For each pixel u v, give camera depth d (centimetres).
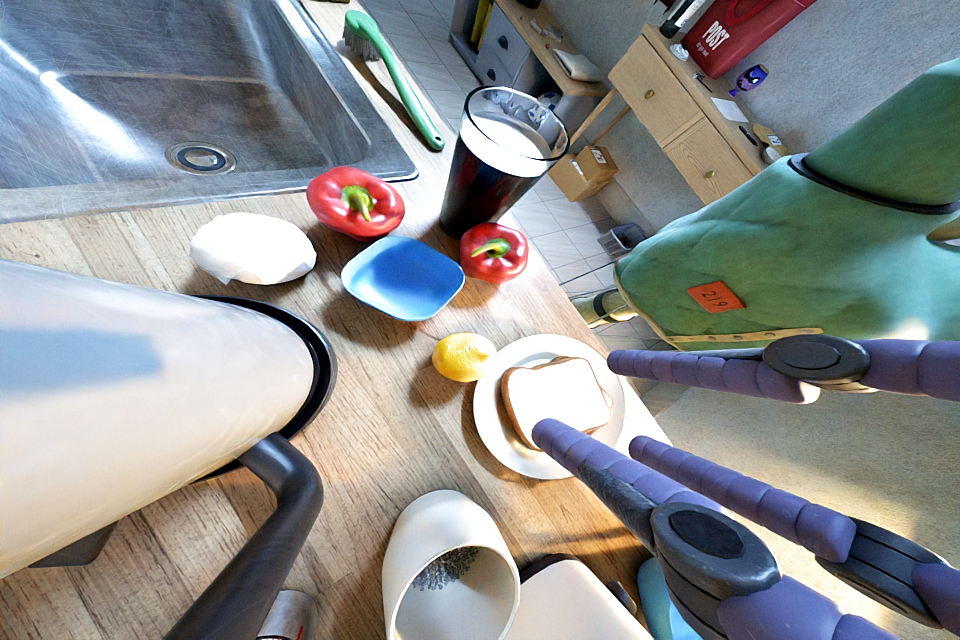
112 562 15.9
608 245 170.2
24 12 31.4
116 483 7.0
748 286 32.1
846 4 85.8
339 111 32.6
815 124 102.0
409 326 26.0
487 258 24.6
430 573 19.2
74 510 6.3
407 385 24.4
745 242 29.5
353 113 30.7
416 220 29.7
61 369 5.7
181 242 21.7
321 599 18.4
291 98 46.2
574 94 139.1
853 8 85.3
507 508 24.2
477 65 169.8
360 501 20.8
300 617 16.5
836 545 5.3
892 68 85.3
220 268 18.6
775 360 5.6
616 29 133.4
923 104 21.0
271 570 8.4
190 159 38.7
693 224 36.8
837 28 89.0
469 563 20.4
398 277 26.4
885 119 22.8
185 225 22.1
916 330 26.4
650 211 165.0
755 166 97.3
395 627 14.9
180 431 8.4
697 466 7.7
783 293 30.1
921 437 72.3
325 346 21.0
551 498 25.8
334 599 18.7
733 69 110.8
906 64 83.3
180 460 9.0
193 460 9.7
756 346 36.4
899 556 5.0
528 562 23.5
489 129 19.5
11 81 31.2
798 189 26.7
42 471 5.3
